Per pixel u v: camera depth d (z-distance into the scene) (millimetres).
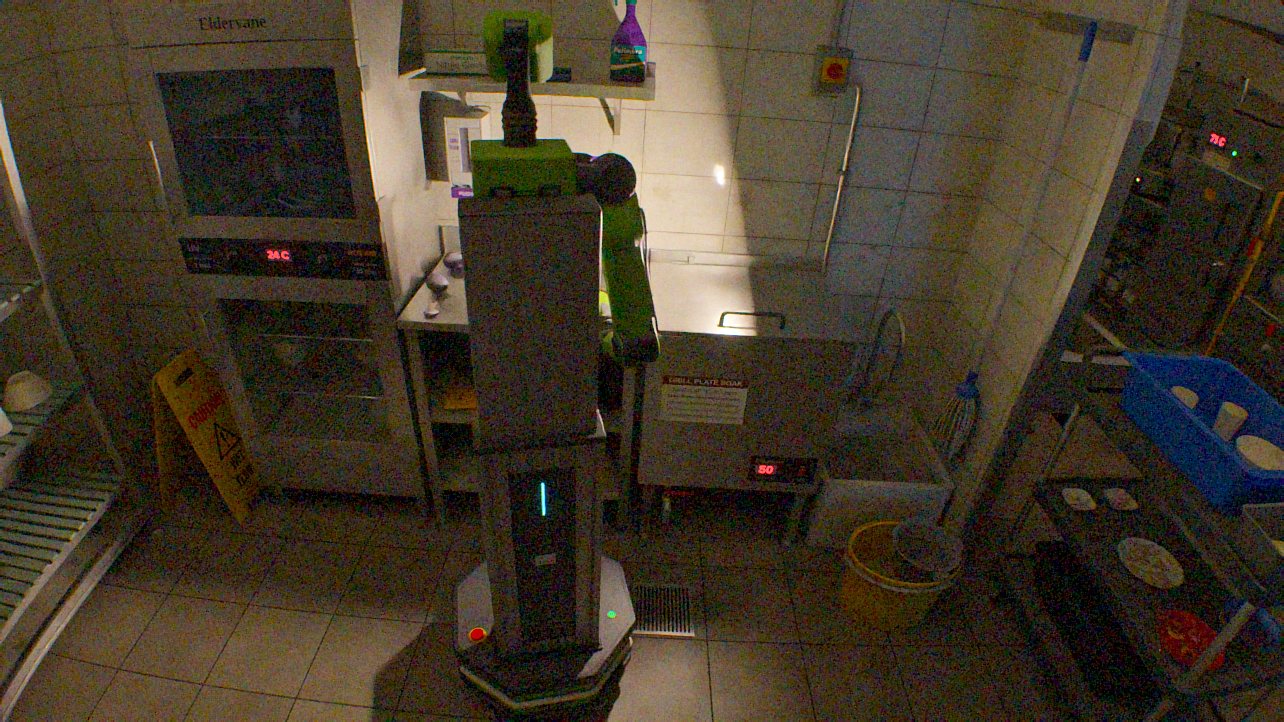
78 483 1948
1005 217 1972
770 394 1927
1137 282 3427
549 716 1647
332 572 2111
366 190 1653
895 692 1844
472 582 1817
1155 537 1706
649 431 2015
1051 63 1717
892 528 2112
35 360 2027
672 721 1749
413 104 1876
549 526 1380
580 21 1858
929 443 2377
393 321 1865
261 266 1773
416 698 1756
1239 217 2696
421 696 1763
